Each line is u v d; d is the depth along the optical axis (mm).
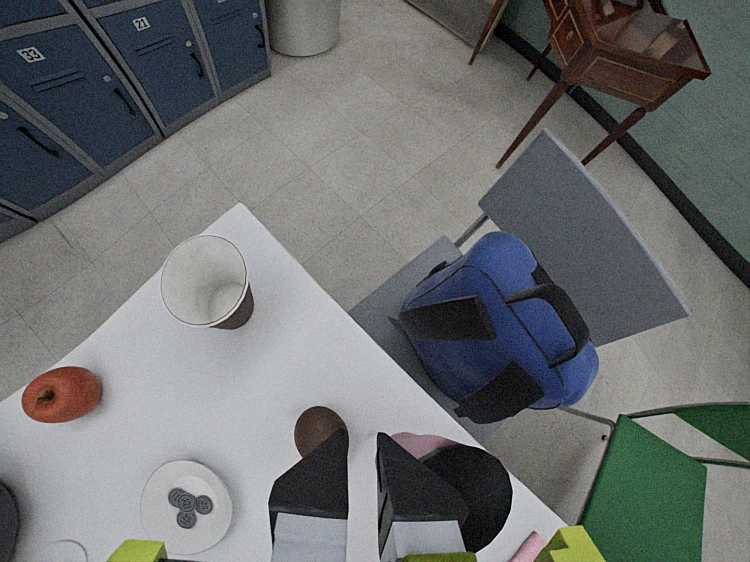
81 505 290
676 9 1229
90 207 1059
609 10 821
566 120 1718
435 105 1510
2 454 289
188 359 359
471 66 1672
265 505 333
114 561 76
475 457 221
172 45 911
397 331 712
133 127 1022
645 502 719
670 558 691
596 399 1271
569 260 567
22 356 888
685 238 1704
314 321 402
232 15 975
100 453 306
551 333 345
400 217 1300
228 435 347
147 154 1163
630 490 719
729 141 1375
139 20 804
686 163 1559
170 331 362
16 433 295
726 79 1260
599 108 1726
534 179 526
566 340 340
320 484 104
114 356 338
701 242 1737
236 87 1270
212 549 305
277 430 360
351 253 1223
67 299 961
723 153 1417
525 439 1167
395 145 1391
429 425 395
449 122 1494
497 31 1815
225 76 1172
